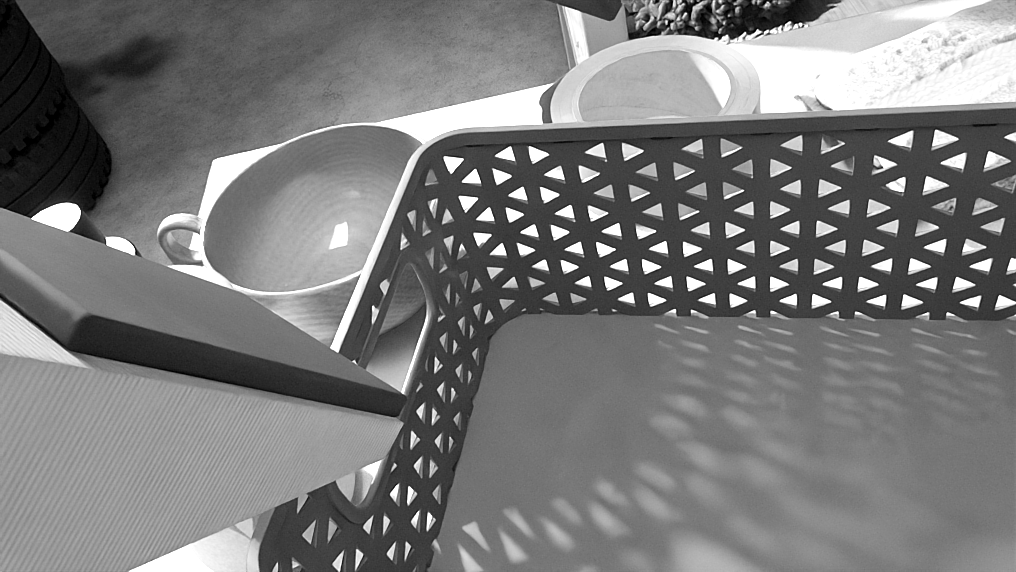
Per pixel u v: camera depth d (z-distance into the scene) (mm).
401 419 325
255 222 461
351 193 481
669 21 1140
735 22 1127
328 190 479
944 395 351
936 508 321
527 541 344
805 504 332
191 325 52
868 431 347
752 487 341
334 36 2496
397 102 2198
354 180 479
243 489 56
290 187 471
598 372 393
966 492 322
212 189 561
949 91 444
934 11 538
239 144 2211
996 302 363
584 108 485
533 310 423
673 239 374
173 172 2183
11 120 1903
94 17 2913
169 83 2501
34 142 1996
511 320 425
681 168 429
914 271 361
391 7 2547
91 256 57
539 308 423
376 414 68
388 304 320
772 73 528
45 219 262
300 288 461
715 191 351
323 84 2328
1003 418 339
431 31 2406
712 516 336
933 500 323
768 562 319
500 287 411
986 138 311
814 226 354
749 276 380
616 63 491
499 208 380
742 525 331
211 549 340
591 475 358
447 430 366
